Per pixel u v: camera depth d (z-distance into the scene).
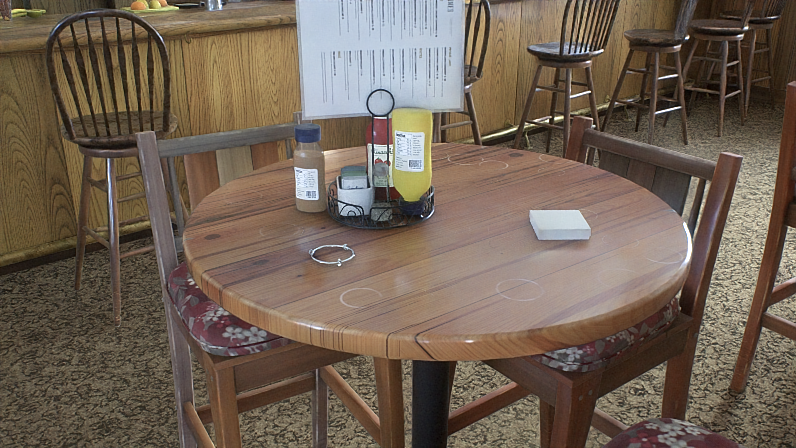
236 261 1.243
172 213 3.791
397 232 1.352
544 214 1.378
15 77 3.357
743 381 2.693
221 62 3.948
